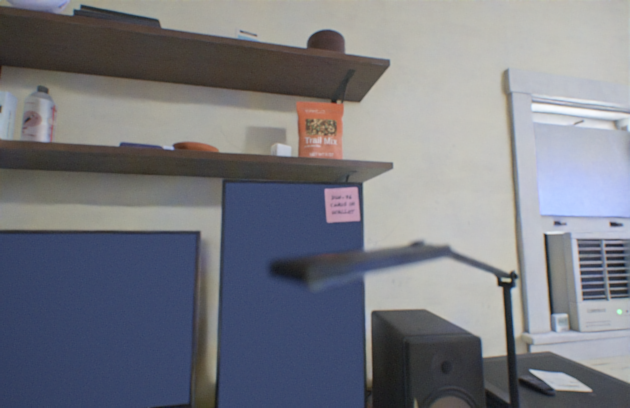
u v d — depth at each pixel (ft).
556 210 3.699
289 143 2.962
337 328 1.914
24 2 2.106
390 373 1.993
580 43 3.969
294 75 2.626
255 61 2.414
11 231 1.648
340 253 0.857
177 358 1.759
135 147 1.981
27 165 2.294
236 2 2.999
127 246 1.762
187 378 1.760
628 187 4.000
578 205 3.782
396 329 1.956
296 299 1.908
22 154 1.970
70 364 1.643
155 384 1.721
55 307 1.655
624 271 3.971
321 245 1.961
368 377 2.884
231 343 1.842
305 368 1.869
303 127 2.546
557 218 3.783
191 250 1.835
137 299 1.745
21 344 1.605
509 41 3.709
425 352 1.763
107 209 2.553
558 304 3.550
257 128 2.909
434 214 3.227
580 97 3.759
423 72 3.389
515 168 3.480
